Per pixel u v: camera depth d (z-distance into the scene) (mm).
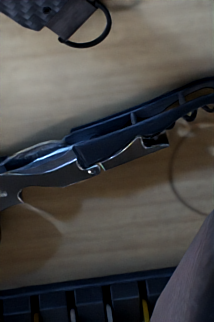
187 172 407
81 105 377
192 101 366
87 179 404
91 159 380
